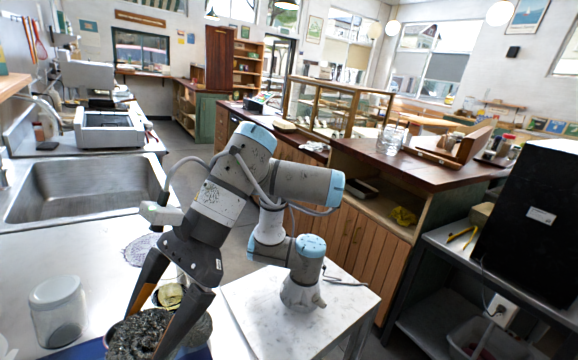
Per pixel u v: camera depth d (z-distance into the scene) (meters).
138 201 1.453
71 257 0.762
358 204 1.752
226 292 0.823
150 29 5.198
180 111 5.490
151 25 5.169
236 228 2.564
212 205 0.343
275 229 0.730
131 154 1.514
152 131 1.987
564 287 0.971
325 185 0.428
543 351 1.779
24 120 1.554
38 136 1.498
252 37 6.283
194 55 5.780
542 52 5.491
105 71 2.604
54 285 0.522
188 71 5.838
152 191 1.437
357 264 1.749
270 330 0.725
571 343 0.953
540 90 5.554
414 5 7.526
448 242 1.314
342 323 0.777
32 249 0.771
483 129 2.102
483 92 6.354
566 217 0.949
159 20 5.206
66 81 2.483
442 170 1.522
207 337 0.565
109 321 0.605
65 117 1.932
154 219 0.286
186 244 0.346
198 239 0.334
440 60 7.160
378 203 1.808
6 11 1.556
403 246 1.457
